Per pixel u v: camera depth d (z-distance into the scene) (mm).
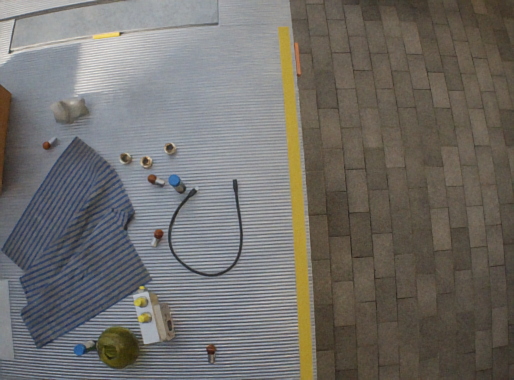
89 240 1013
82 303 1004
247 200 1045
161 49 1113
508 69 2030
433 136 1964
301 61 2027
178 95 1090
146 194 1048
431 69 2023
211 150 1065
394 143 1959
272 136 1071
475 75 2021
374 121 1976
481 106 1992
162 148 1067
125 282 1012
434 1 2095
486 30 2069
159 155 1064
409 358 1798
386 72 2019
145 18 1132
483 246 1877
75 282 1004
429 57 2035
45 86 1100
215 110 1083
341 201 1915
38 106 1090
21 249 1024
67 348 986
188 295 1009
